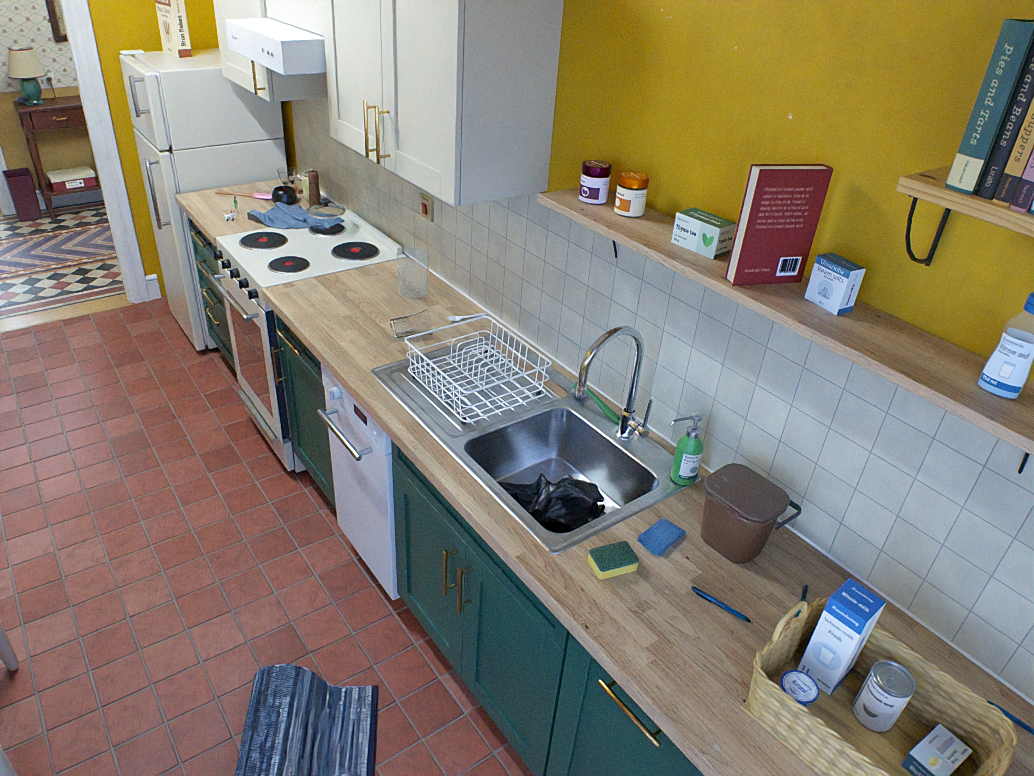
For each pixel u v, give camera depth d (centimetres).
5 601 248.3
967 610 141.1
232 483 308.0
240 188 349.8
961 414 112.9
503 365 227.8
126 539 277.0
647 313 191.9
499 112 189.8
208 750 210.2
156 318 422.5
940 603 145.6
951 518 138.8
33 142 507.3
